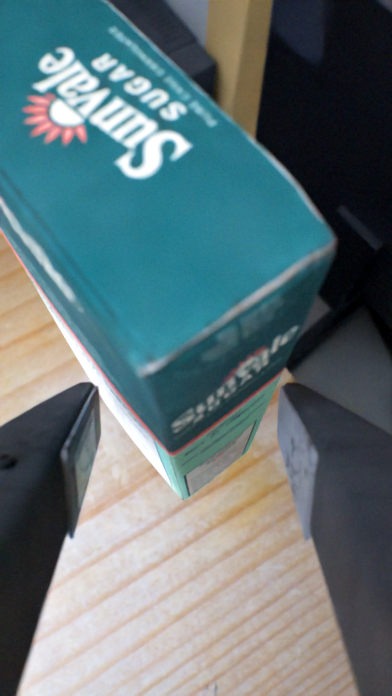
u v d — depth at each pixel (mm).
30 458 98
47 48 95
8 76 93
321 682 319
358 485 89
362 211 632
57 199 83
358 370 1236
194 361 79
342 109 547
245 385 119
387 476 91
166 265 79
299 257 79
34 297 405
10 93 91
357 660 78
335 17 478
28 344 391
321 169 645
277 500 356
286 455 129
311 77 555
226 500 355
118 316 76
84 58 94
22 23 98
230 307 76
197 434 128
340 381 1226
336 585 89
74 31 97
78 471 113
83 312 91
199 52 907
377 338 1266
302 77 567
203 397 100
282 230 80
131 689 316
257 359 106
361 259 674
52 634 326
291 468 122
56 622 328
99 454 364
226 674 320
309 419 116
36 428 111
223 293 77
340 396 1214
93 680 317
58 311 140
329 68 525
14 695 75
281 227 80
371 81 492
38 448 102
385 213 598
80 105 90
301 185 706
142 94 90
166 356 73
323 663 323
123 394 128
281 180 84
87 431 122
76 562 340
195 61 899
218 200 82
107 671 319
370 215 624
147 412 109
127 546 344
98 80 92
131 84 91
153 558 342
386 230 617
